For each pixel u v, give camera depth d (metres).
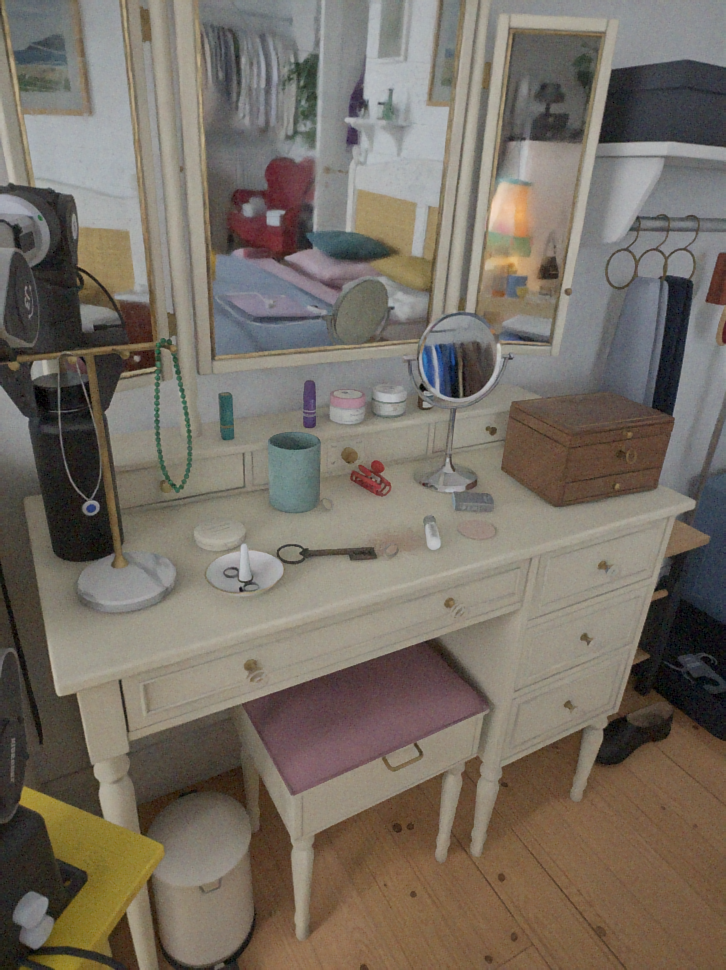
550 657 1.100
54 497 0.790
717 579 1.875
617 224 1.166
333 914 1.185
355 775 0.993
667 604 1.583
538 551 0.928
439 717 1.056
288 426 1.077
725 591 1.860
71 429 0.755
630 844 1.339
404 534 0.936
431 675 1.111
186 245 0.976
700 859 1.316
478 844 1.279
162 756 1.351
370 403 1.207
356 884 1.237
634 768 1.516
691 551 1.532
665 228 1.258
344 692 1.063
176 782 1.397
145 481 0.946
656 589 1.603
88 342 0.707
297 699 1.045
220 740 1.410
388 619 0.861
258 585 0.787
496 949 1.143
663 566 2.076
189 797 1.104
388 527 0.953
